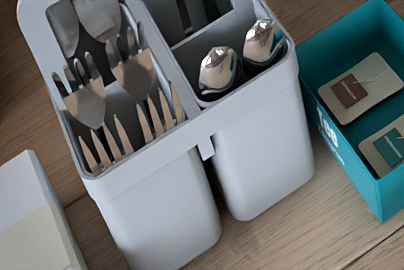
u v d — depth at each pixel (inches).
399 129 21.95
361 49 24.67
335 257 20.32
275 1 27.15
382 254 20.08
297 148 20.87
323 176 22.02
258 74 19.21
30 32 18.10
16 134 25.79
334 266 20.16
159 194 19.16
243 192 20.68
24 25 17.93
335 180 21.85
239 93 18.72
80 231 22.67
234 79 18.74
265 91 19.12
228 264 20.89
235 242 21.28
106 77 23.00
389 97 23.26
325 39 23.65
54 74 15.43
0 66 28.19
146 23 21.05
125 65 17.26
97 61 22.56
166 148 18.44
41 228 20.12
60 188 23.88
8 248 19.95
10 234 20.22
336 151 21.84
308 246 20.70
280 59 20.64
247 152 19.98
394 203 20.42
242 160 20.03
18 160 21.88
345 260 20.20
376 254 20.12
